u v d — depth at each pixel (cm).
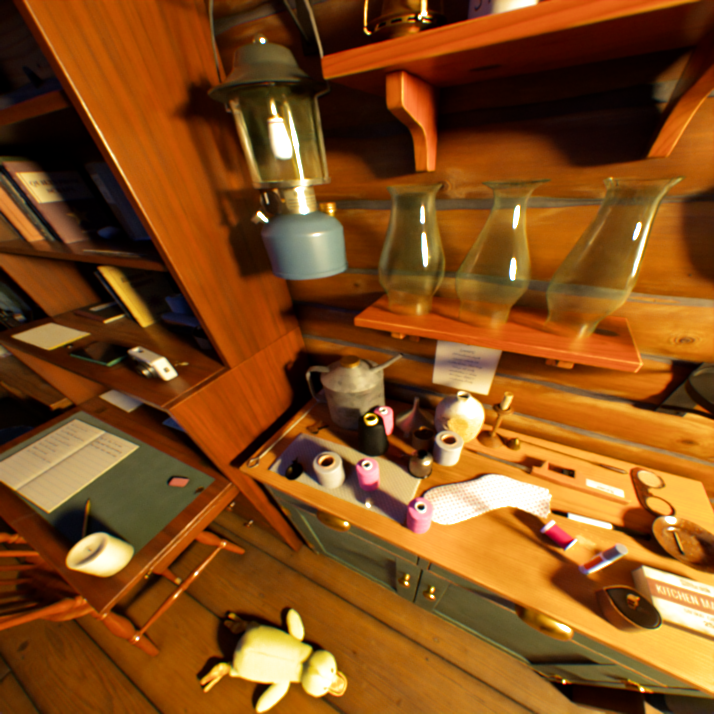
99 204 77.8
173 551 67.5
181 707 89.6
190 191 46.5
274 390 79.1
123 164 38.5
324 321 76.7
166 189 43.6
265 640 93.1
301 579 115.9
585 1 20.8
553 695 87.3
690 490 57.4
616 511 54.9
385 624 103.3
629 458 64.2
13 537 87.9
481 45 24.3
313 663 88.8
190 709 89.1
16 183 67.5
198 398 58.9
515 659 89.1
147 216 42.5
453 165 42.5
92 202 75.2
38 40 30.7
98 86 34.5
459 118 39.5
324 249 46.0
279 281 69.0
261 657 89.4
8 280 155.3
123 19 34.7
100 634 105.3
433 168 43.0
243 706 89.0
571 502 56.8
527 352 41.3
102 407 107.5
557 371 57.5
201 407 60.2
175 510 72.5
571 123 35.1
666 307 43.4
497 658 94.4
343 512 57.7
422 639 99.2
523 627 63.3
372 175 48.0
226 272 56.2
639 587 44.4
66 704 91.5
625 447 63.4
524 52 26.4
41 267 91.1
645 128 32.8
